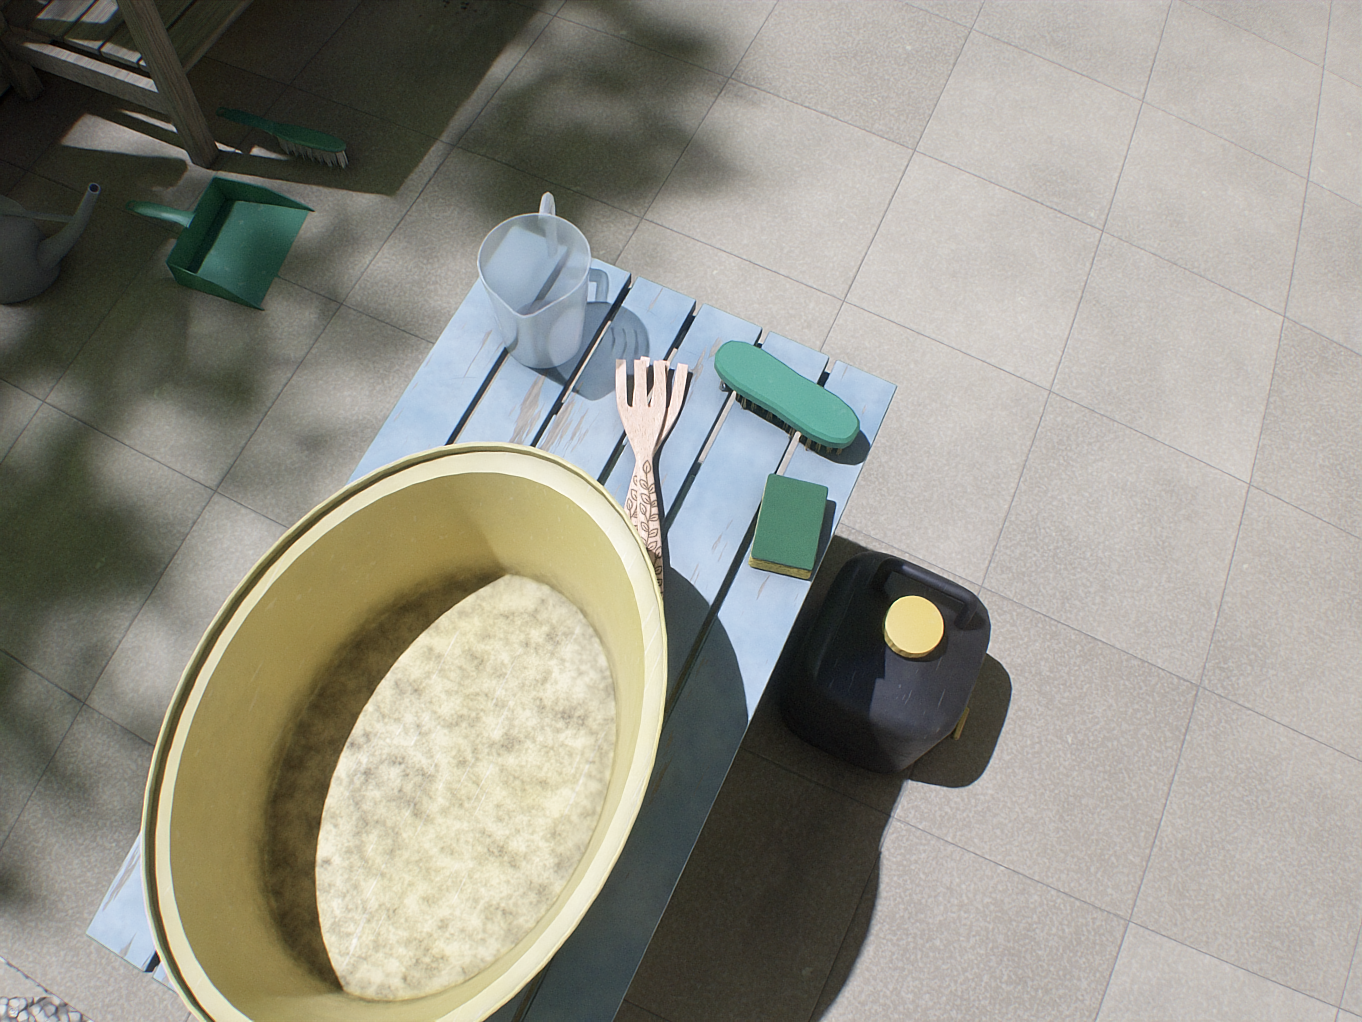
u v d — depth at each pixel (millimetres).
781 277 1933
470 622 1084
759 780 1598
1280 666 1697
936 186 2032
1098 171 2073
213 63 2087
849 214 1994
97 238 1912
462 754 1034
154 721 1584
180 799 849
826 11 2201
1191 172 2090
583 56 2119
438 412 1175
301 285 1886
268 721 984
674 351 1864
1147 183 2070
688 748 1051
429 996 934
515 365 1201
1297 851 1581
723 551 1129
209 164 1974
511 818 1014
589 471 1156
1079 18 2245
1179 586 1744
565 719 1052
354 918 971
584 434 1173
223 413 1784
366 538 975
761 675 1082
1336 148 2155
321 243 1921
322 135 1949
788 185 2013
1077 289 1958
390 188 1974
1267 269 2008
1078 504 1791
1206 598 1738
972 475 1802
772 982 1489
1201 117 2154
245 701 938
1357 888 1560
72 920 1463
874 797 1595
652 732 875
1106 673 1681
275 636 950
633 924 986
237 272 1890
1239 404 1884
